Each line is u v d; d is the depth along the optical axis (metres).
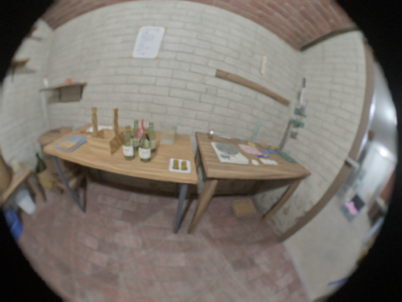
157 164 0.515
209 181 0.532
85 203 0.739
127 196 1.038
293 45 0.573
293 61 0.691
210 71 0.752
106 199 0.901
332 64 0.331
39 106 0.457
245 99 0.874
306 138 0.757
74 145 0.430
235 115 0.934
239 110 0.917
